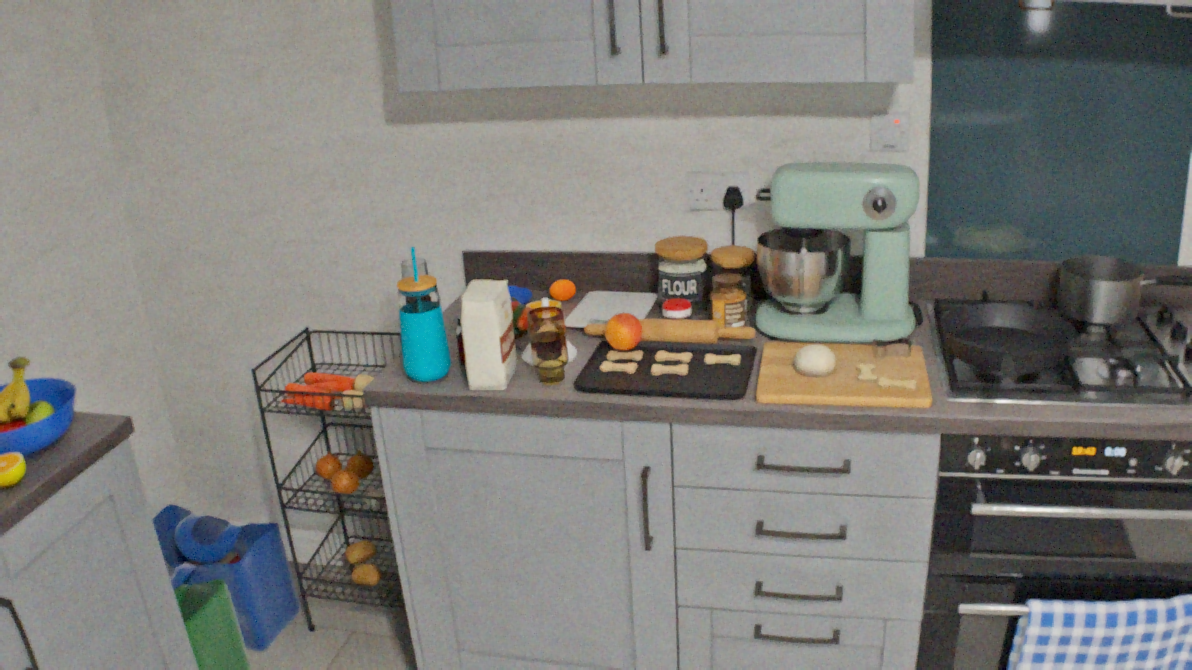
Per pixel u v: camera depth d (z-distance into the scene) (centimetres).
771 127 221.9
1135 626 173.2
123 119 256.7
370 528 289.4
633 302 230.3
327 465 261.4
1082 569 179.8
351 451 280.3
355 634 265.5
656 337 208.9
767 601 197.4
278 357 273.9
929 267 223.9
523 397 189.7
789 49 184.0
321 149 247.4
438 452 202.0
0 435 163.4
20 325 229.4
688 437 187.3
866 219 199.9
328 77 239.7
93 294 256.5
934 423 173.5
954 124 212.0
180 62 246.7
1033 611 177.9
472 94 233.8
